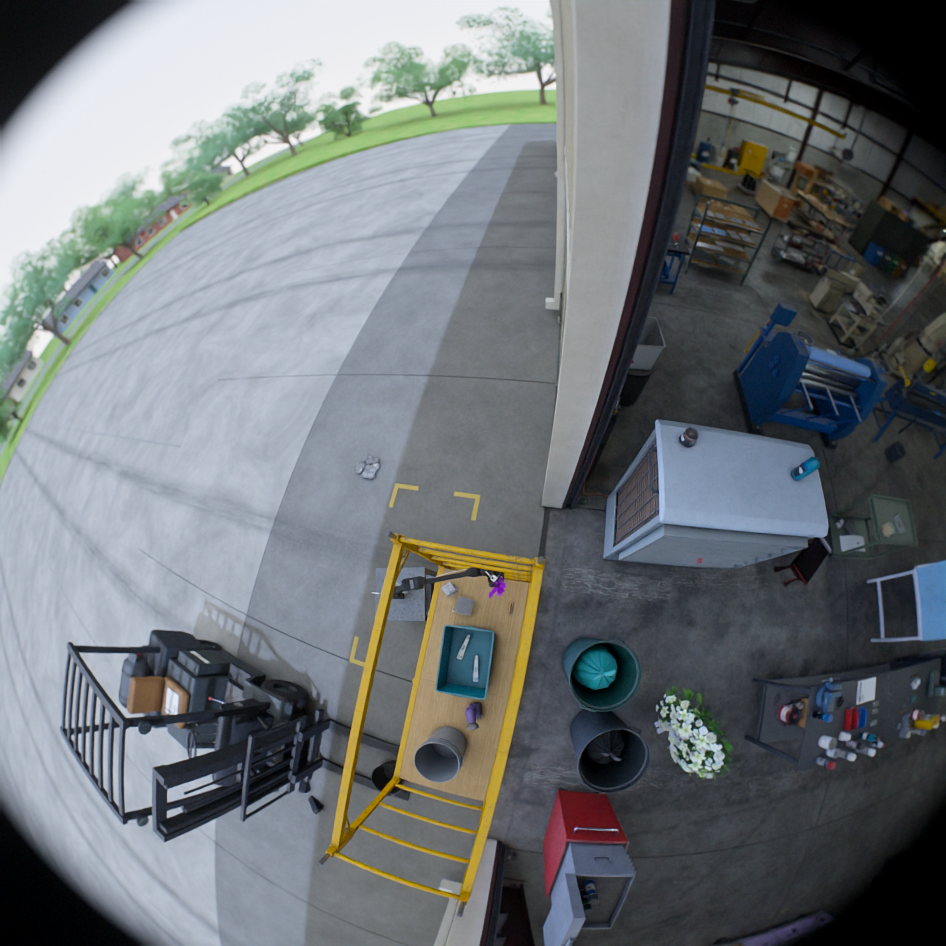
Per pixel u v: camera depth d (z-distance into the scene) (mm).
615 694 2039
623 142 540
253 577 3494
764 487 1486
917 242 3222
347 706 2731
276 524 3771
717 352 3945
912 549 2109
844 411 2670
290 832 2018
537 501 3427
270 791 1688
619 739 1913
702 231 4029
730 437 1652
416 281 5582
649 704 2365
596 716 2154
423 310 5114
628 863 1035
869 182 4796
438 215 7031
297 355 5188
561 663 2695
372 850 1936
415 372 4485
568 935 581
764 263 4877
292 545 3612
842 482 2799
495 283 5189
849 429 2658
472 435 3892
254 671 2734
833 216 4670
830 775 1373
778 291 4435
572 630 2816
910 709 905
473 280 5320
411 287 5509
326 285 6183
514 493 3504
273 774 1864
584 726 2079
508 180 7858
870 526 2461
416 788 2281
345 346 5029
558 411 1784
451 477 3695
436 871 1789
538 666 2716
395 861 1864
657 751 2132
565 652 2681
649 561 2432
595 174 647
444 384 4303
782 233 5531
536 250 5568
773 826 1329
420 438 3984
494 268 5421
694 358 3947
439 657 1942
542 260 5373
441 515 3517
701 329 4172
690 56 291
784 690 1931
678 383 3804
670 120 443
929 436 2590
